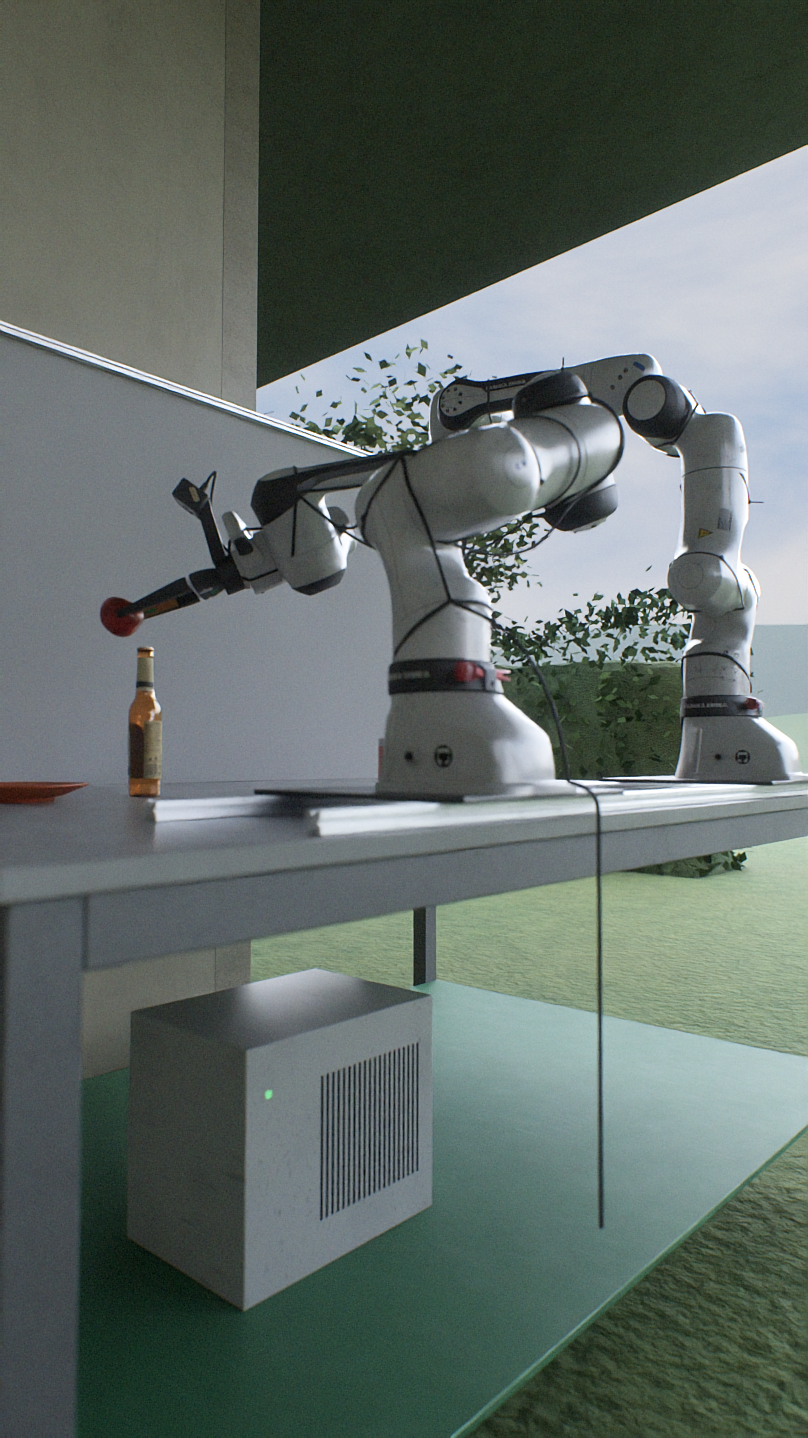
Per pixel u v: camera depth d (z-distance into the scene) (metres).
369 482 1.073
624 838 1.081
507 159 3.736
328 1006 1.304
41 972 0.546
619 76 3.278
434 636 0.980
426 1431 0.903
